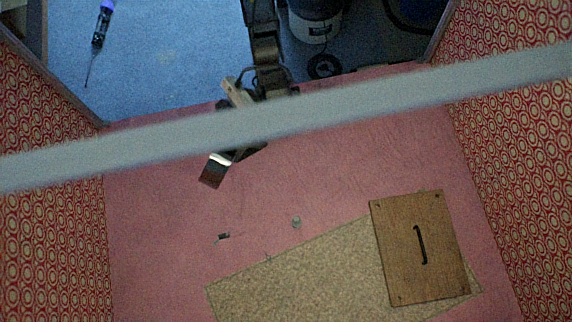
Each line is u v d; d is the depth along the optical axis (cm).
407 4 230.1
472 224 125.2
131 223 127.7
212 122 43.0
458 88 43.6
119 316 119.2
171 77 232.2
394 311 117.6
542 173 95.0
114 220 128.1
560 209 91.4
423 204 124.8
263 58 86.1
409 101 43.3
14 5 206.9
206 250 124.6
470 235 124.2
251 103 83.6
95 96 229.6
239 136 42.5
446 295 116.6
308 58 234.1
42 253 91.1
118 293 121.2
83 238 111.1
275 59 86.7
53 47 240.3
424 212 124.1
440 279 118.0
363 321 117.0
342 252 123.1
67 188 108.2
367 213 126.6
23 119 94.7
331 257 122.7
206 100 227.2
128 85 231.3
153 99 228.2
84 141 42.7
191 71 233.1
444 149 132.9
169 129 42.9
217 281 121.3
